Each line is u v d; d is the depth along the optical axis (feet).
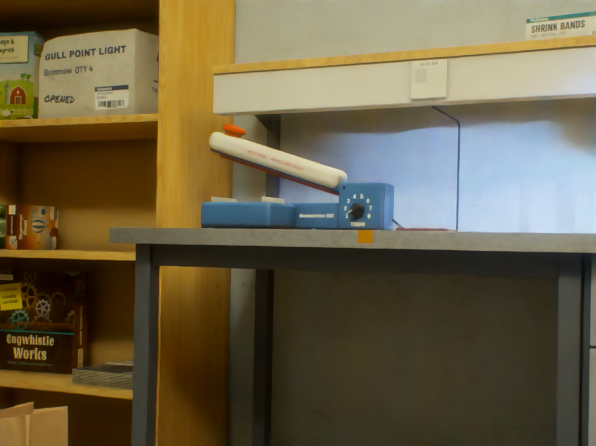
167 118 7.715
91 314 9.390
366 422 8.157
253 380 8.270
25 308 8.951
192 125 8.061
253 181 8.656
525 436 7.558
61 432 7.916
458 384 7.799
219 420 8.583
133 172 9.173
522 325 7.569
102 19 9.167
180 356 7.965
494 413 7.667
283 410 8.512
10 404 9.781
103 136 8.949
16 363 8.983
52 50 8.380
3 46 8.920
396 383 8.037
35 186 9.707
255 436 8.256
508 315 7.618
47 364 8.867
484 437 7.703
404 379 8.005
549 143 7.482
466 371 7.769
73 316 8.774
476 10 7.745
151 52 8.128
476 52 6.697
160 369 7.698
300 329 8.439
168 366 7.803
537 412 7.517
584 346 5.320
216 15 8.391
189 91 8.009
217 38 8.413
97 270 9.360
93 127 8.261
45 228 8.944
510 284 7.612
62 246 9.553
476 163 7.738
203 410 8.325
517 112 7.593
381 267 5.848
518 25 7.595
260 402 8.235
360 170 8.189
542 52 6.508
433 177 7.898
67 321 8.795
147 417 6.600
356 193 6.325
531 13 7.550
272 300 8.301
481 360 7.714
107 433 9.297
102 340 9.330
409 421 7.985
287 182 8.502
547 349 7.483
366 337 8.159
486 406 7.696
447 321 7.841
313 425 8.380
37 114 8.898
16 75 8.883
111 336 9.282
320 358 8.351
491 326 7.679
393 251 5.813
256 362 8.254
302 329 8.431
